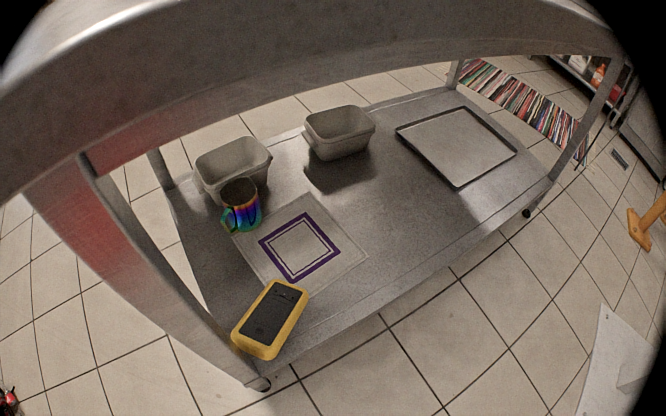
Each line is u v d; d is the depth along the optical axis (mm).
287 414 782
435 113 1104
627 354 781
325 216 834
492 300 964
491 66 1909
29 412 652
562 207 1199
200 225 815
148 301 226
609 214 1197
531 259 1049
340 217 835
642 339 802
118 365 817
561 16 150
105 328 879
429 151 980
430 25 118
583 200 1235
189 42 79
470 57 215
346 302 713
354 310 703
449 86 1211
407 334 910
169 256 1034
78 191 125
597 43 217
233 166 907
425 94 1175
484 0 115
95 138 83
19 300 888
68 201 125
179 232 802
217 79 95
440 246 794
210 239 793
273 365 633
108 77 71
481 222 838
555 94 1843
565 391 766
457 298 971
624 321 863
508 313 937
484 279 1007
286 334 595
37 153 71
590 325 887
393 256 777
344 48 110
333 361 870
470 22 125
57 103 65
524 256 1056
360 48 114
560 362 825
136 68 75
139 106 86
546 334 886
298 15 90
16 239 1047
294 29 94
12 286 917
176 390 797
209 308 696
